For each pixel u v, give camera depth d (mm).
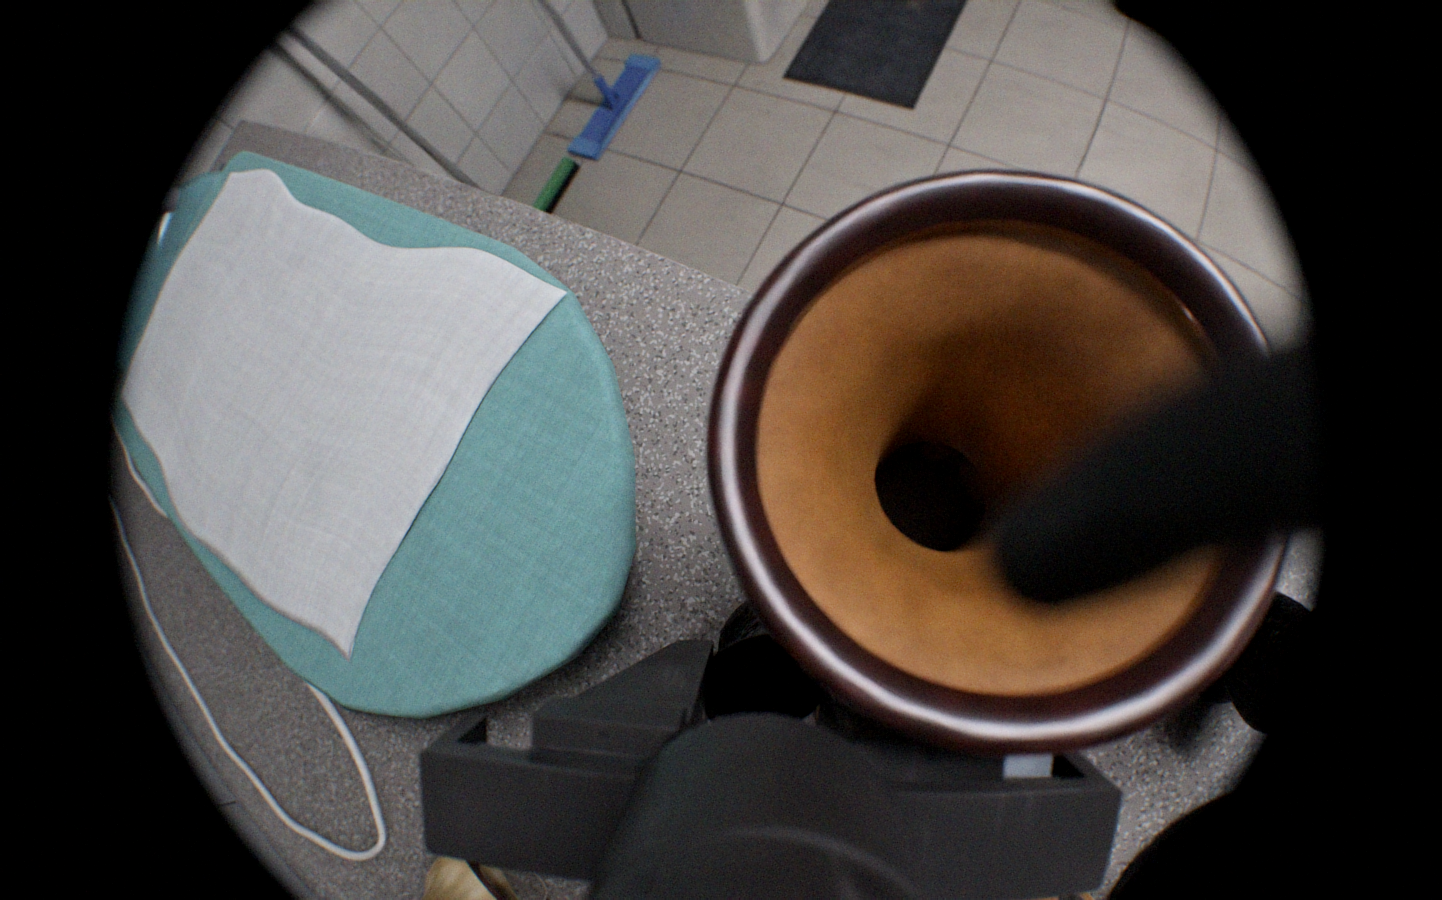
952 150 1312
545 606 280
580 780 105
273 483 345
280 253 391
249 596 334
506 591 287
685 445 361
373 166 496
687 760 90
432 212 460
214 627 440
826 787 79
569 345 306
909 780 110
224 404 376
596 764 108
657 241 1463
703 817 71
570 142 1610
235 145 595
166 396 403
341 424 338
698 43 1525
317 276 373
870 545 126
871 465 158
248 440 360
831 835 67
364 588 309
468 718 124
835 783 81
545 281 319
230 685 423
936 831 98
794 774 81
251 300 390
